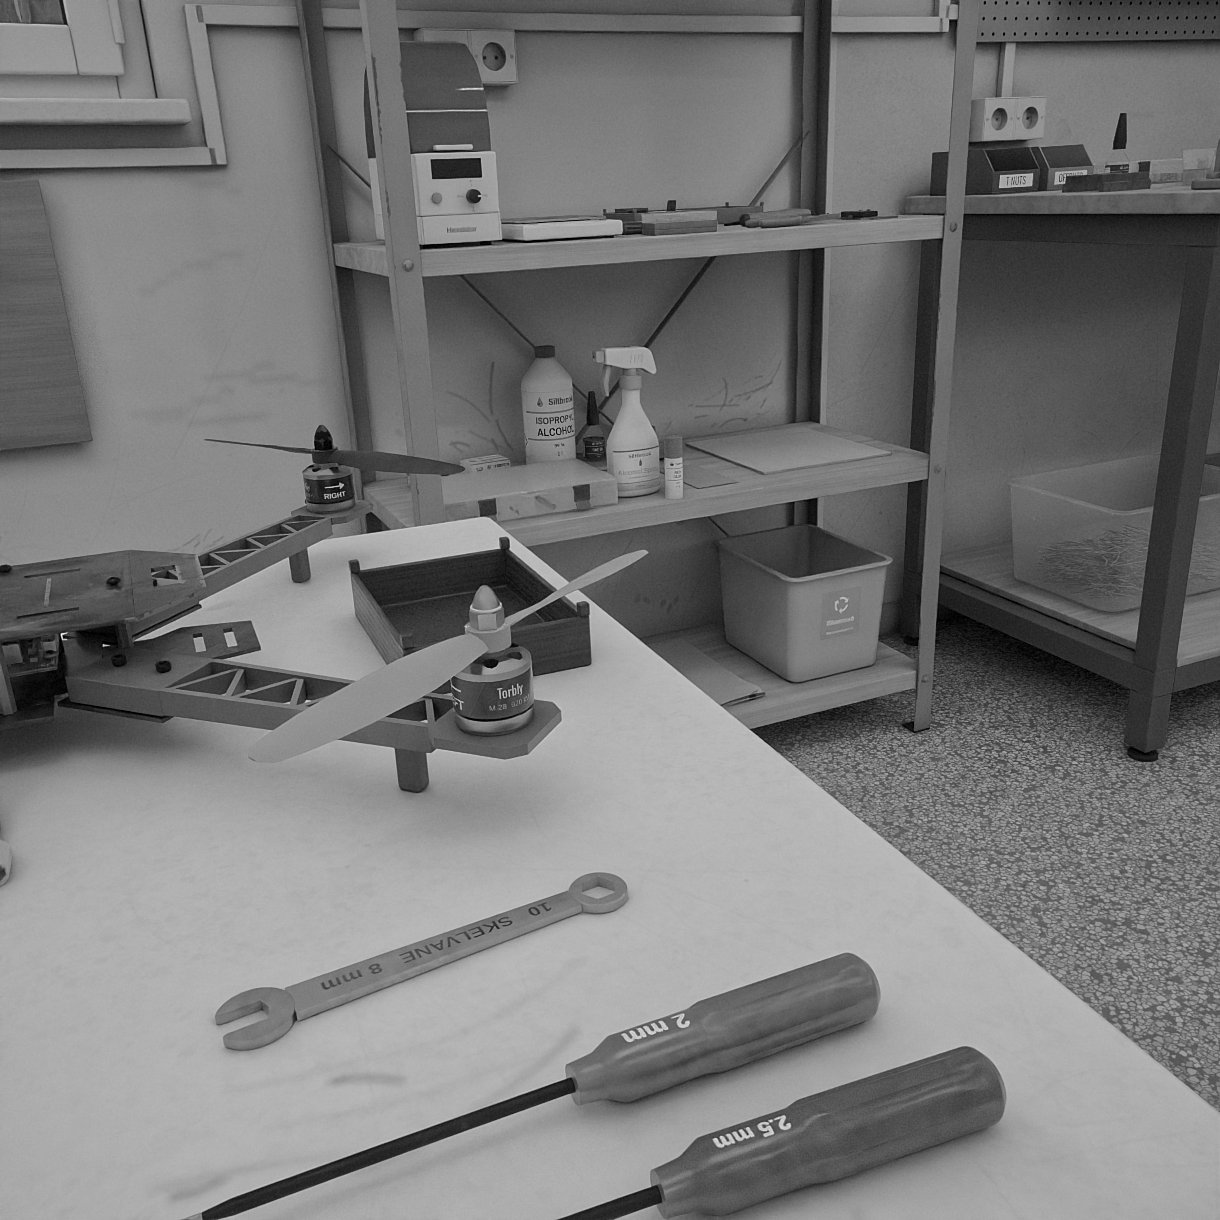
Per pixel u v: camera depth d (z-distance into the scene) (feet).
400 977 1.051
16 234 5.307
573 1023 0.993
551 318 6.596
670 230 5.351
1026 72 7.429
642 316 6.826
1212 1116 0.876
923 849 5.688
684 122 6.581
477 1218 0.813
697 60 6.506
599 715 1.560
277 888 1.204
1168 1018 4.529
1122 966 4.823
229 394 5.997
